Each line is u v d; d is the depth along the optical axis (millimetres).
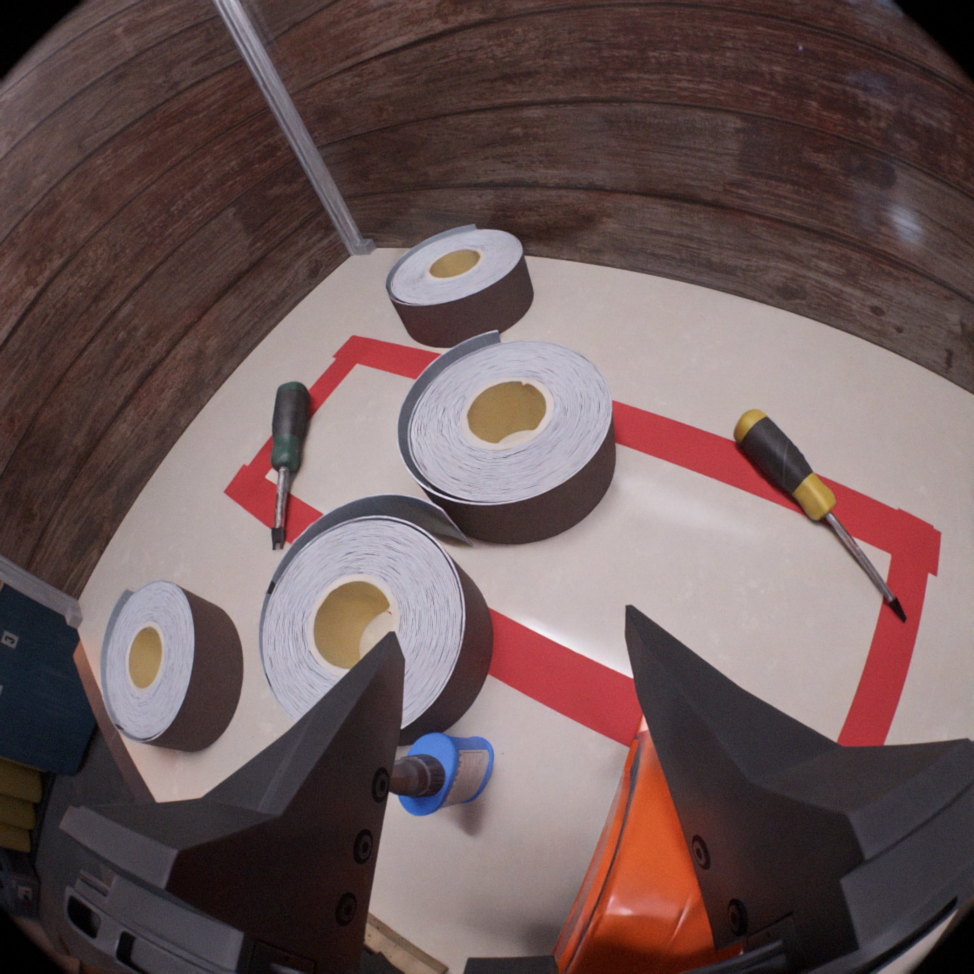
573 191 340
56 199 216
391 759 89
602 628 237
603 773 197
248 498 366
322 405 400
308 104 357
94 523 389
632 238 351
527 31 211
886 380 254
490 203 399
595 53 209
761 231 269
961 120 69
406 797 159
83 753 1067
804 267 269
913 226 170
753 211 259
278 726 254
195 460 425
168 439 448
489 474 247
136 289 346
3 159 128
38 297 250
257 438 406
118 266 316
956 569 175
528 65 242
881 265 216
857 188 183
